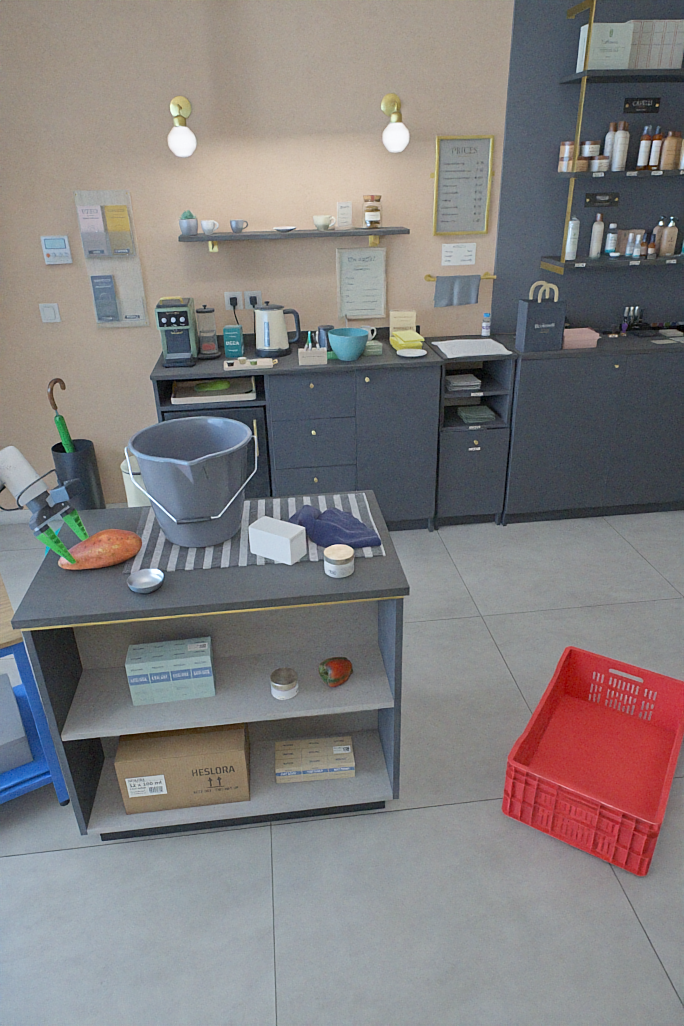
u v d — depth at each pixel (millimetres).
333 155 3075
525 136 3117
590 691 2409
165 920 1702
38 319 3237
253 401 3056
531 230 3305
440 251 3318
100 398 3440
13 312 3210
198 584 1614
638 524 3517
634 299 3521
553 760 2112
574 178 2973
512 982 1555
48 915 1721
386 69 2951
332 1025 1485
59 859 1861
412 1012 1504
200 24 2802
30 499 1603
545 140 3134
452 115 3061
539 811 1883
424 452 3265
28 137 2906
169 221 3116
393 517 3405
